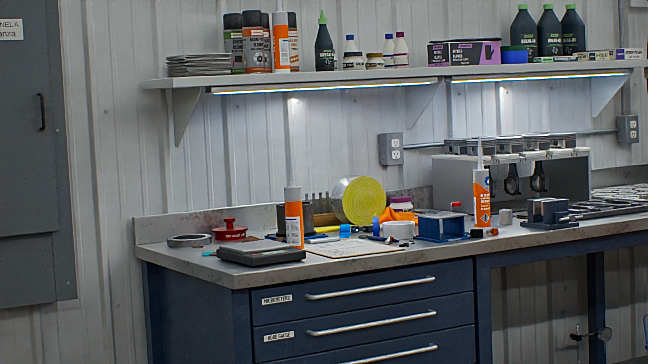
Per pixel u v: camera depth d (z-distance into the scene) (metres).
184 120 3.439
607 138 4.484
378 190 3.642
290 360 2.956
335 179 3.856
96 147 3.404
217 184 3.634
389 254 3.053
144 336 3.533
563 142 3.972
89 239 3.427
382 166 3.949
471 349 3.258
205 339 3.139
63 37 3.351
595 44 4.426
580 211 3.579
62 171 3.262
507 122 4.222
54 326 3.385
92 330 3.446
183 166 3.571
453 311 3.218
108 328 3.453
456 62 3.798
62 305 3.395
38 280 3.243
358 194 3.605
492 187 3.990
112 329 3.461
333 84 3.524
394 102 3.961
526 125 4.269
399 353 3.084
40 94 3.146
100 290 3.449
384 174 3.953
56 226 3.217
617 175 4.467
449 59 3.784
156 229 3.493
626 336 4.596
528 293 4.318
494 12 4.152
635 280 4.579
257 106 3.692
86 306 3.433
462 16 4.089
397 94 3.954
